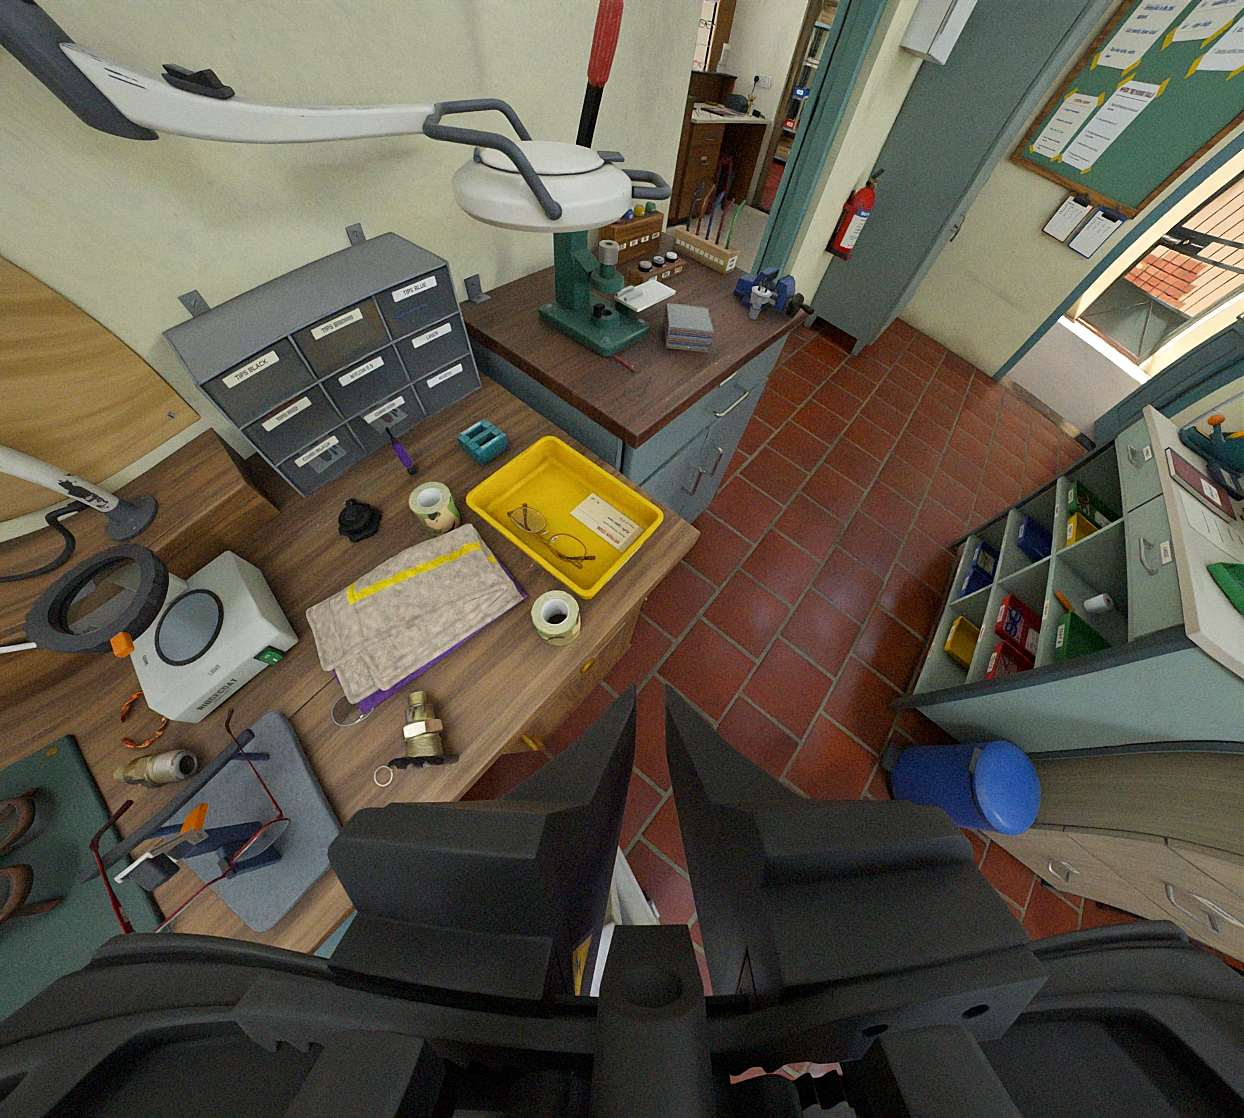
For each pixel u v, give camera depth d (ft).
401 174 1.339
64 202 0.794
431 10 1.022
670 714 0.322
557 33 1.322
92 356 0.917
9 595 0.934
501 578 1.417
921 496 5.850
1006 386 8.273
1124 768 2.368
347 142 1.112
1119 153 4.647
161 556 1.119
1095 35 4.302
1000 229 6.276
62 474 0.896
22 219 0.780
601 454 2.015
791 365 6.946
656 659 4.068
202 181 0.906
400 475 1.651
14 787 0.883
